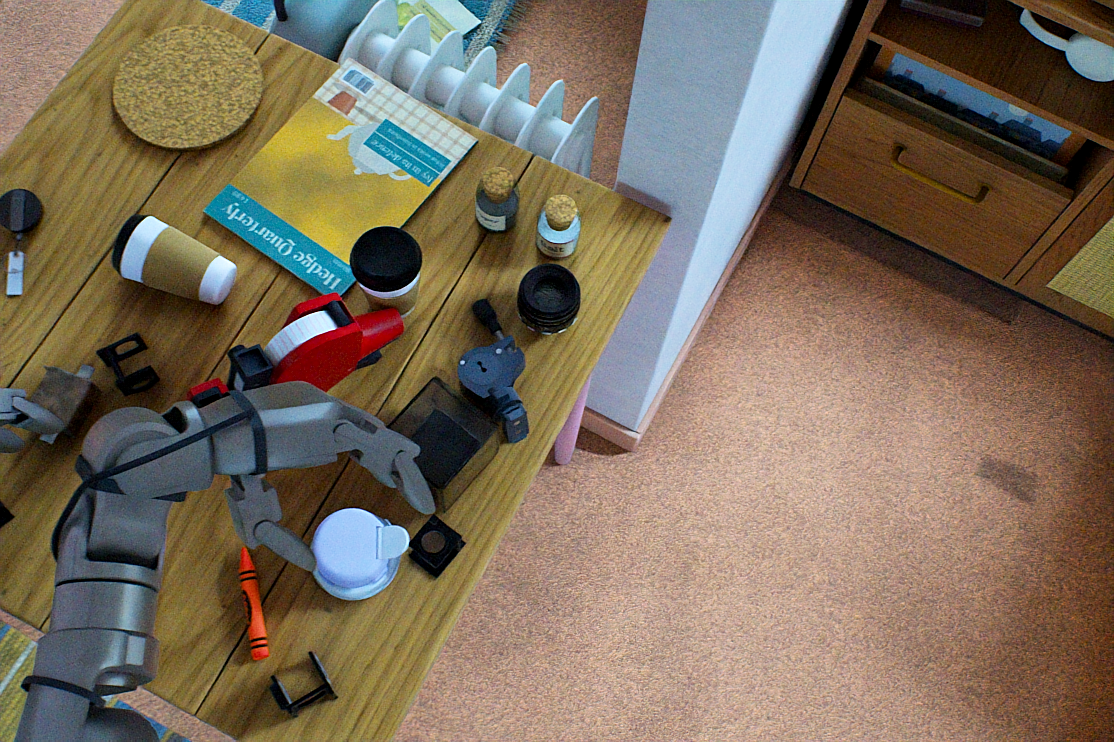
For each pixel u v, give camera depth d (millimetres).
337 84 1324
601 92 2241
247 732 1076
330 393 1197
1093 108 1677
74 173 1276
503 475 1173
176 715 1806
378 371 1208
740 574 1918
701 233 1323
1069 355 2082
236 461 768
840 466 1991
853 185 2021
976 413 2035
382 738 1079
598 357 1230
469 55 2247
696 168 1210
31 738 695
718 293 2020
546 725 1822
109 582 726
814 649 1879
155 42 1332
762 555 1931
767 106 1318
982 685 1869
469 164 1299
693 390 2030
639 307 1540
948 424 2026
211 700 1085
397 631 1114
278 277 1242
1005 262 1993
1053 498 1985
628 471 1974
